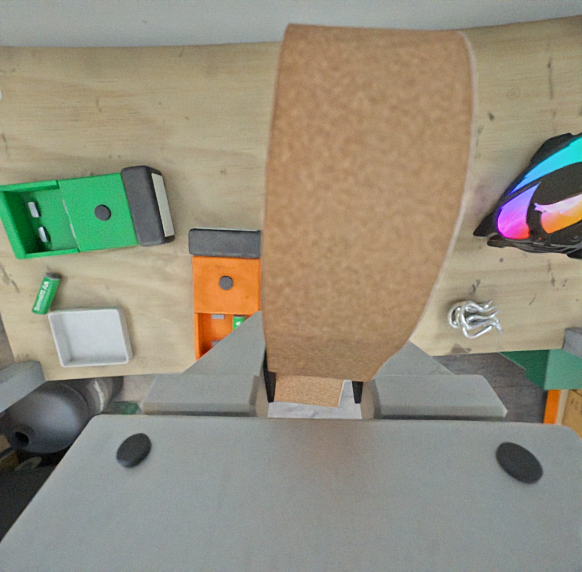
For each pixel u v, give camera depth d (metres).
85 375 0.361
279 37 0.275
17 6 0.230
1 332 1.286
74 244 0.311
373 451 0.054
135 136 0.298
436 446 0.054
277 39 0.278
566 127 0.307
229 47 0.281
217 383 0.077
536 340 0.365
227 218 0.320
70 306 0.339
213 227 0.305
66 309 0.335
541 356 0.691
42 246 0.311
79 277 0.331
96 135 0.297
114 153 0.301
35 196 0.299
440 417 0.067
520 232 0.275
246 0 0.227
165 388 0.076
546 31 0.287
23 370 0.334
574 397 1.268
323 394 0.106
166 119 0.295
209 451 0.056
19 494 1.152
